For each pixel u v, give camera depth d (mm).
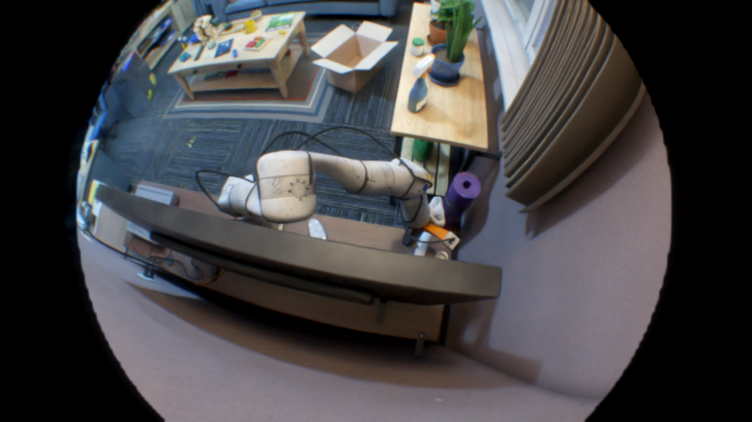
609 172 358
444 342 1300
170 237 559
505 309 734
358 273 368
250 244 381
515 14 974
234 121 1904
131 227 971
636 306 215
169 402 132
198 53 1592
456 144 961
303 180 403
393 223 1622
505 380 520
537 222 648
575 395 276
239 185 543
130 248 996
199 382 226
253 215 512
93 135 1484
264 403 248
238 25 1691
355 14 2370
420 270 368
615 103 260
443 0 886
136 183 1754
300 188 400
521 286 669
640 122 238
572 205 488
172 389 166
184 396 168
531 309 581
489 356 742
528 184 564
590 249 398
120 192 417
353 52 2021
